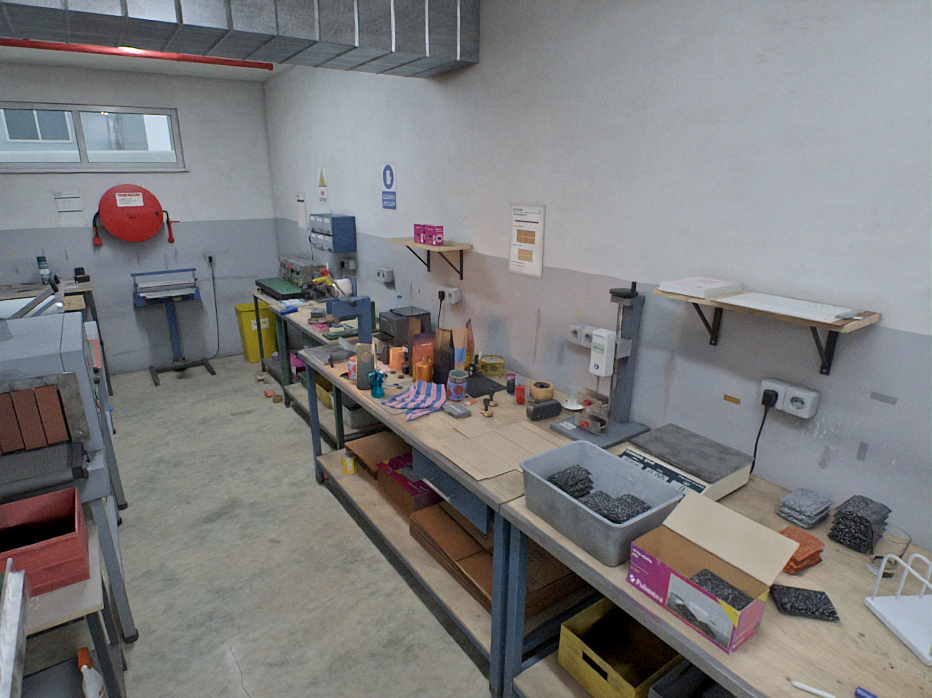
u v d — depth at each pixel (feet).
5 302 10.653
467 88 8.517
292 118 15.199
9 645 3.597
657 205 6.087
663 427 5.992
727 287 5.210
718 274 5.632
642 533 4.363
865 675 3.336
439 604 6.973
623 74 6.139
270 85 16.272
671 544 4.220
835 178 4.588
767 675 3.355
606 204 6.678
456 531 7.636
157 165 15.973
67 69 14.090
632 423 6.742
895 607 3.797
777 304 4.719
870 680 3.301
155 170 15.771
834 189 4.609
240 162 17.103
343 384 8.227
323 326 11.103
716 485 5.049
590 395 6.552
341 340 10.033
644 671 5.793
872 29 4.177
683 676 5.182
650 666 5.853
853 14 4.261
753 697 3.220
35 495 5.859
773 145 4.955
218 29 6.237
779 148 4.917
